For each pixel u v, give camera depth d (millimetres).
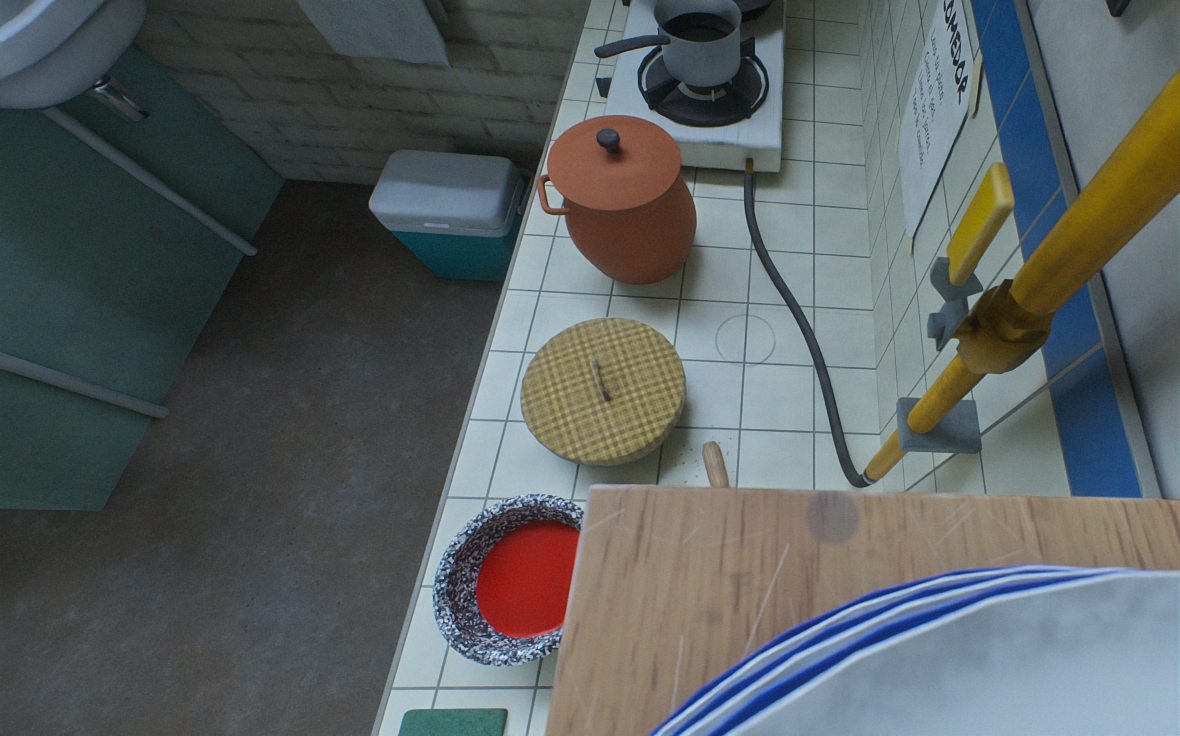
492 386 732
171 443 1477
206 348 1598
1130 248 264
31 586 1308
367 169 1834
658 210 689
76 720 1211
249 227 1754
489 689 587
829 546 127
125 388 1432
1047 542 133
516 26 1372
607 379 662
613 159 654
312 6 1239
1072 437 287
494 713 572
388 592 1379
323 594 1363
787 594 122
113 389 1406
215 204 1643
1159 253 245
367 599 1368
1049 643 66
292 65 1476
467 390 1625
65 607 1297
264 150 1754
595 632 115
